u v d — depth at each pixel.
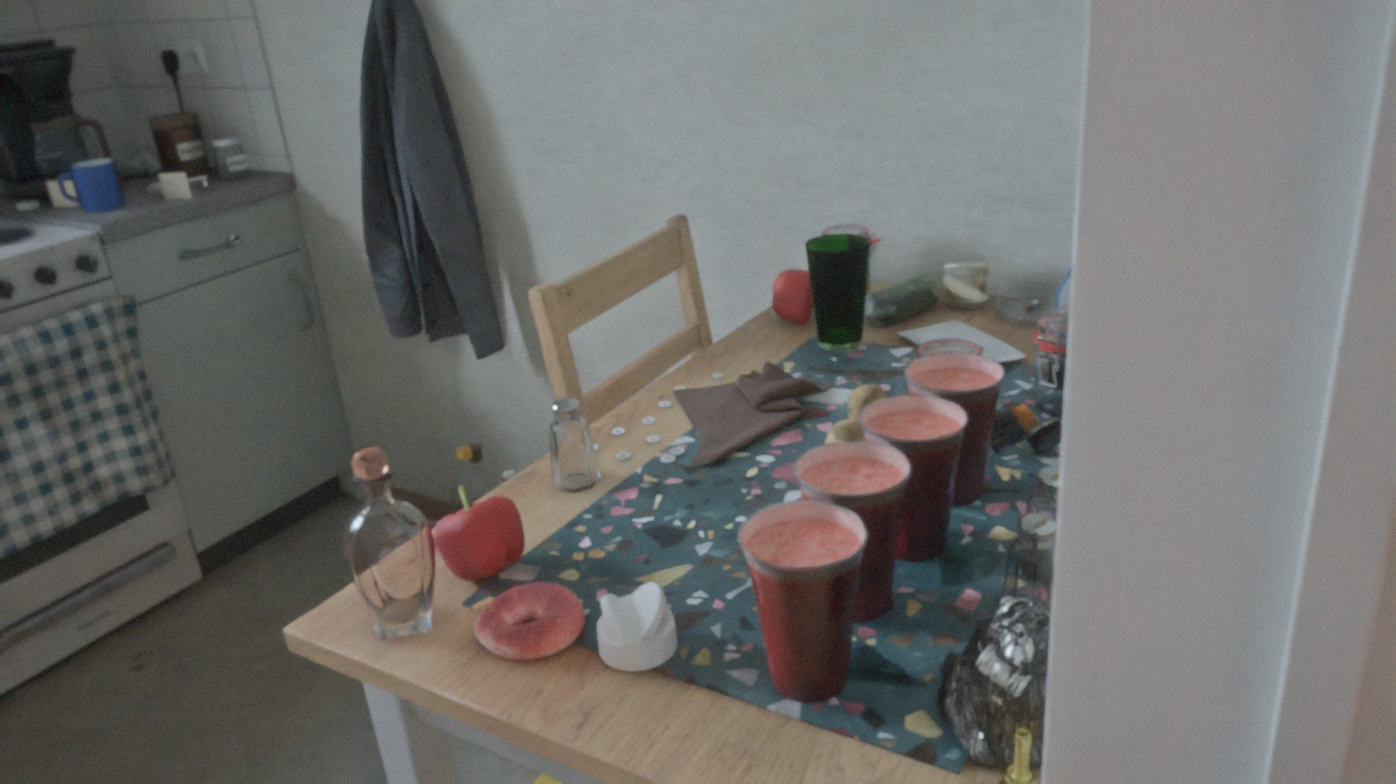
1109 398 0.437
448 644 0.954
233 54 2.427
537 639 0.914
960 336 1.475
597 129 1.982
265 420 2.533
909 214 1.721
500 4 1.990
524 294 2.242
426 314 2.277
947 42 1.586
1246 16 0.361
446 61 2.112
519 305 2.262
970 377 1.090
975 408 1.040
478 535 1.005
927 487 0.968
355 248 2.471
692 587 1.000
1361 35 0.347
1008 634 0.716
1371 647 0.419
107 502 2.154
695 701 0.859
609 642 0.893
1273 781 0.450
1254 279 0.391
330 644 0.968
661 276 1.714
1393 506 0.384
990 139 1.607
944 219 1.693
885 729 0.808
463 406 2.482
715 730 0.826
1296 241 0.379
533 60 1.999
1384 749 0.432
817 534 0.839
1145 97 0.387
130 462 2.165
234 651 2.248
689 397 1.404
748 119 1.809
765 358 1.511
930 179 1.680
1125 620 0.471
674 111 1.880
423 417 2.575
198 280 2.336
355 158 2.356
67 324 2.035
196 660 2.229
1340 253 0.373
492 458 2.498
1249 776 0.468
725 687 0.867
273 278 2.494
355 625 0.992
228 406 2.444
